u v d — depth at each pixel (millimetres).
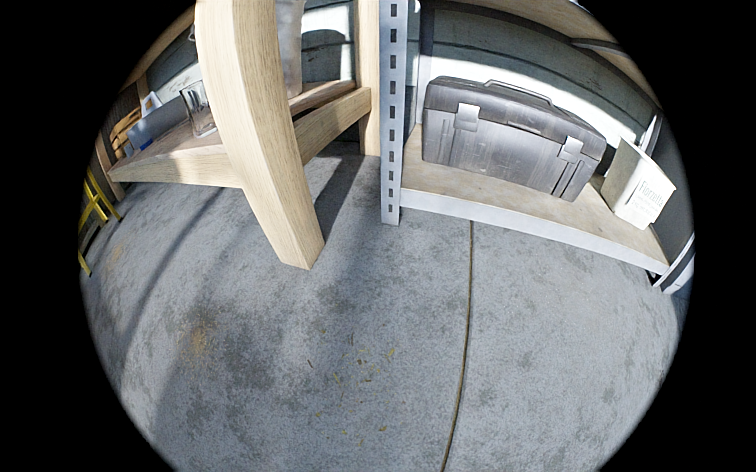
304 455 191
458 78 389
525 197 387
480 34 387
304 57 545
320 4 386
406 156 478
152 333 266
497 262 403
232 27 97
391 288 368
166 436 137
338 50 516
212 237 448
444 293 361
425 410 240
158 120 434
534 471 150
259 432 203
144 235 459
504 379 260
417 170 435
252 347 289
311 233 367
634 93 250
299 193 305
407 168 440
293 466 177
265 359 279
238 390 240
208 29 91
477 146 388
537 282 369
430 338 310
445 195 379
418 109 620
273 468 169
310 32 470
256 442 191
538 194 398
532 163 365
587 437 157
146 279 350
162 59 449
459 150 409
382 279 380
